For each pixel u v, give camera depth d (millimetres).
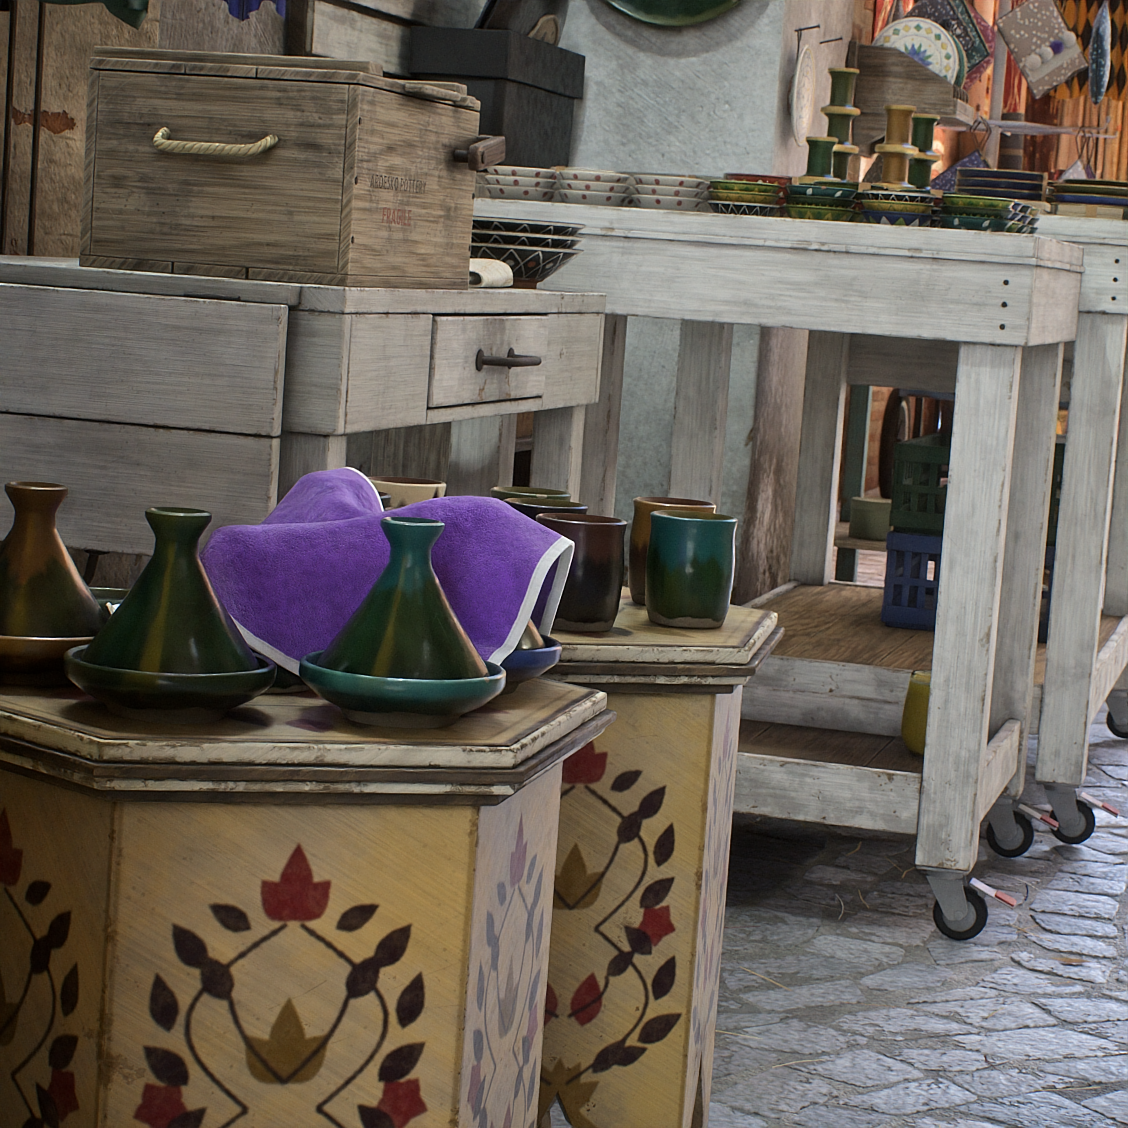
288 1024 1441
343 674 1444
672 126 4812
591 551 1877
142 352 2322
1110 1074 2717
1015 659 3655
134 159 2388
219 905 1422
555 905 1870
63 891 1433
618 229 3213
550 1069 1885
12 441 2361
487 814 1474
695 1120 2076
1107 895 3537
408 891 1450
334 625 1563
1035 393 3618
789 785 3237
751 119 4777
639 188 3241
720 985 2957
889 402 9231
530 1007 1618
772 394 4965
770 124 4769
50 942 1443
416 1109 1467
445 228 2586
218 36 3810
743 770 3250
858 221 3286
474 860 1459
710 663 1865
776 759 3239
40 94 2930
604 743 1868
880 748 3640
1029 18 5931
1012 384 3122
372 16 4295
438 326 2553
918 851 3196
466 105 2574
